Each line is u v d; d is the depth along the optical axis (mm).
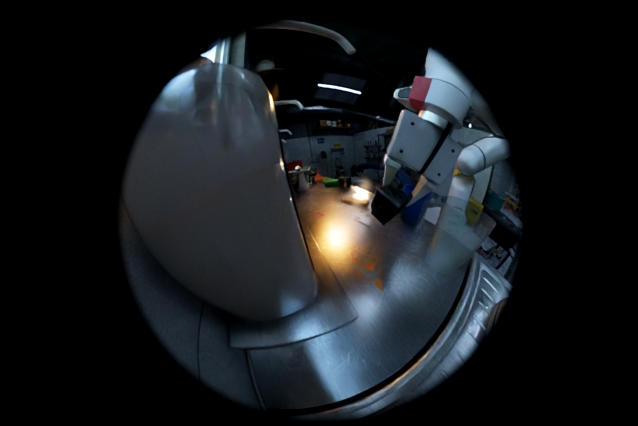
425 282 138
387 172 176
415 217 264
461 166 163
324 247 279
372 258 225
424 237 234
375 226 317
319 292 137
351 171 4606
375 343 86
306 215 435
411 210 264
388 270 190
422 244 217
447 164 95
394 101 2357
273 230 54
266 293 68
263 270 58
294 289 83
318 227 356
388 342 80
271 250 56
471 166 122
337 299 125
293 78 1429
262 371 50
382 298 146
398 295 141
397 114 3613
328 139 3882
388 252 228
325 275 161
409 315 103
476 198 845
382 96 2283
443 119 51
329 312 111
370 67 785
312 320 104
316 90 2178
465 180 199
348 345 93
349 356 77
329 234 320
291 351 89
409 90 62
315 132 3486
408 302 123
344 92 2342
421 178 159
